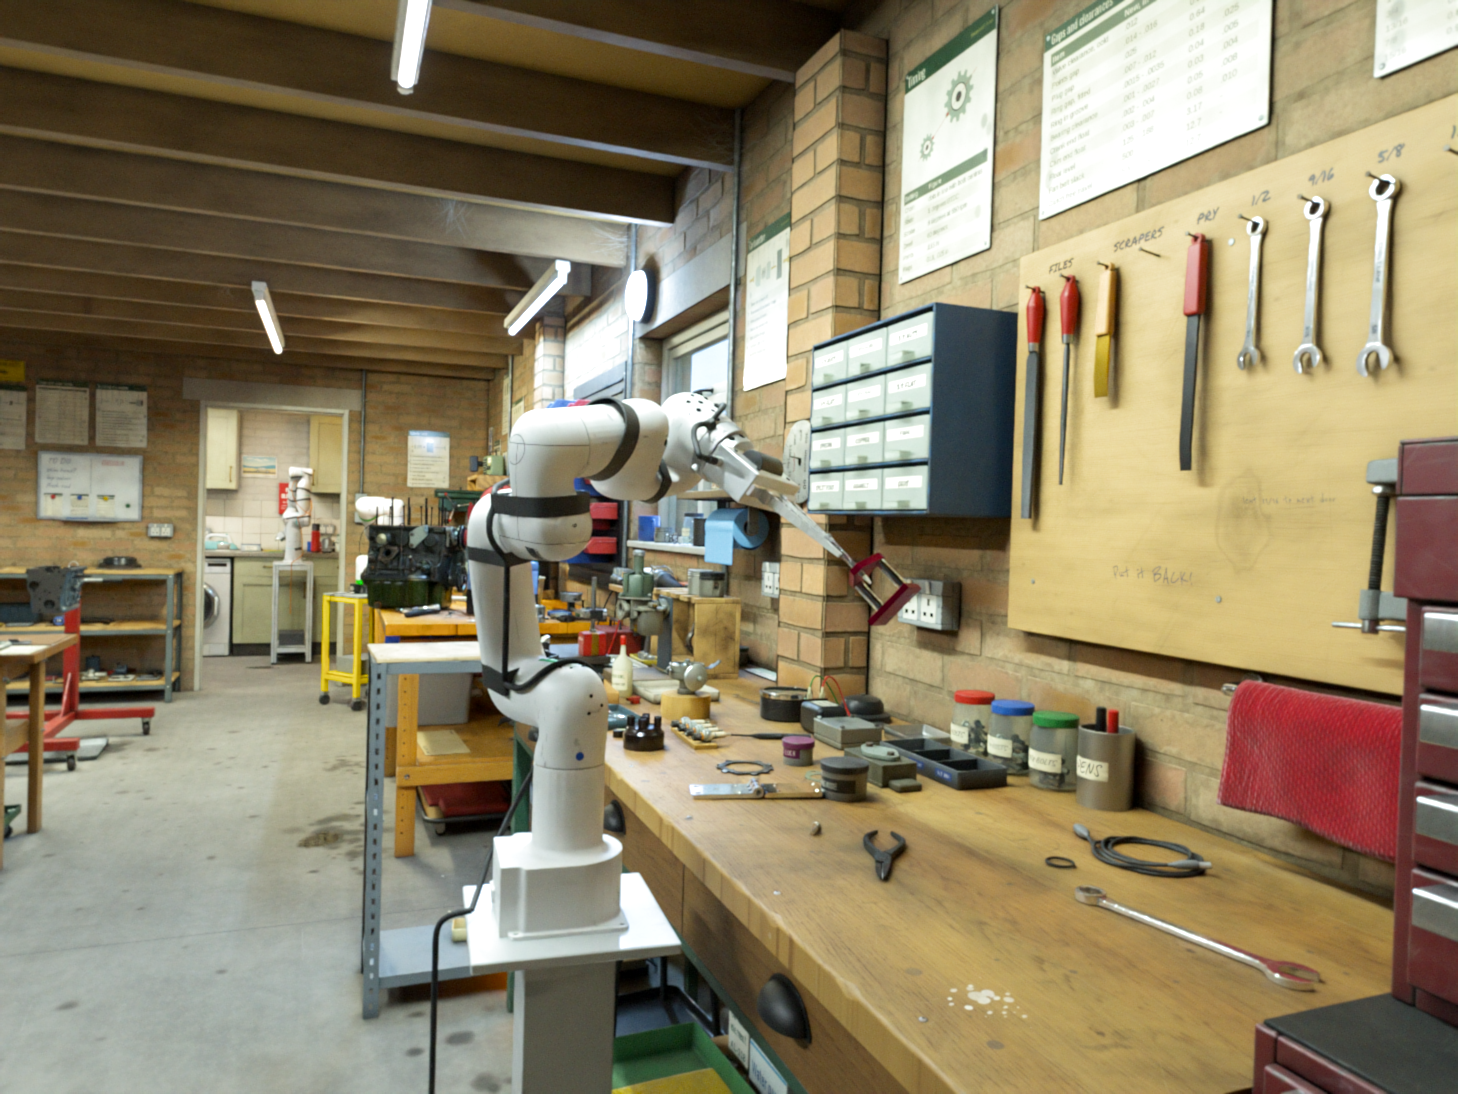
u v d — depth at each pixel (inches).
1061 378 58.69
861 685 81.58
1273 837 46.23
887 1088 32.00
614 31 81.54
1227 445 47.59
